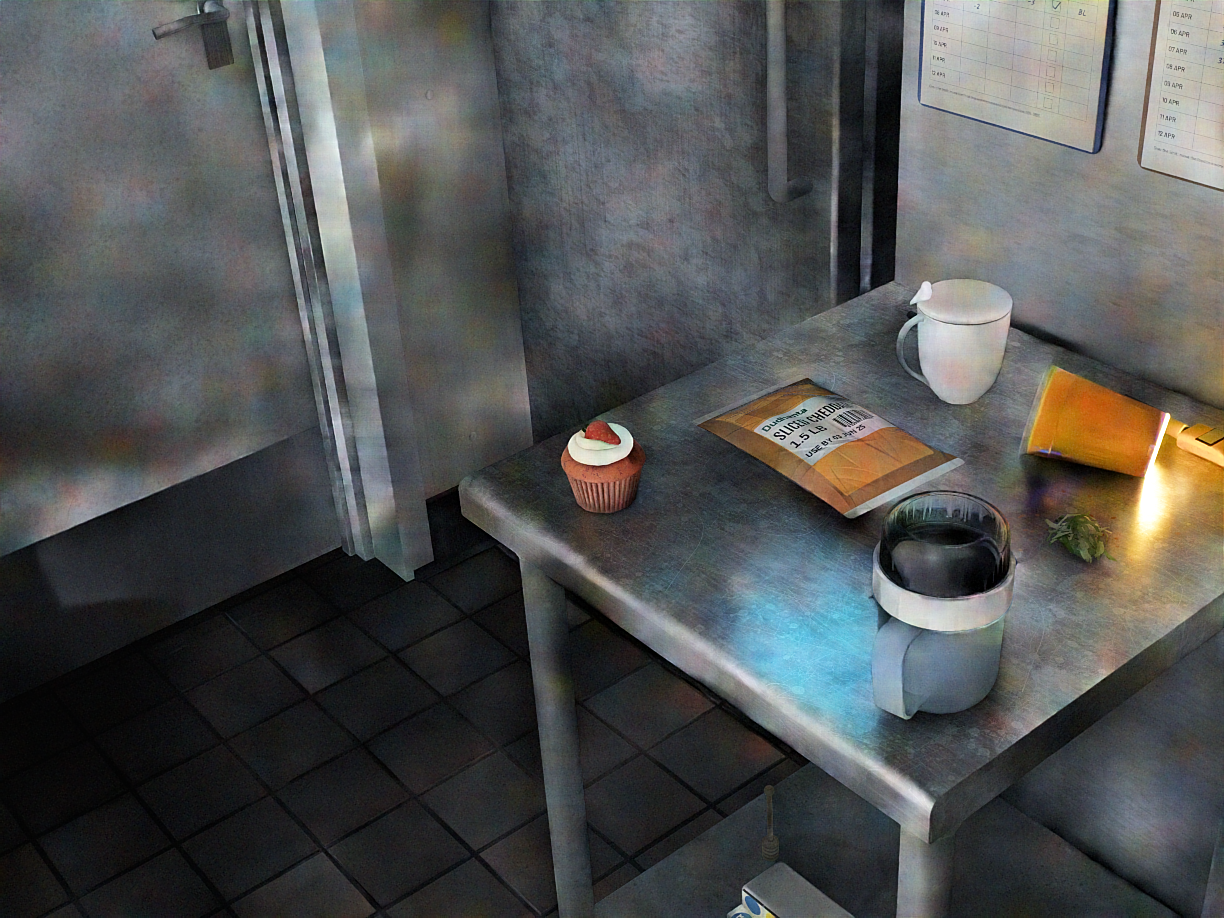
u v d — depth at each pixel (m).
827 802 1.949
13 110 2.233
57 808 2.375
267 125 2.482
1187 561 1.295
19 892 2.232
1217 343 1.487
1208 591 1.259
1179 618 1.233
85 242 2.376
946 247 1.714
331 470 2.814
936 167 1.682
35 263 2.339
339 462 2.801
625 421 1.548
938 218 1.707
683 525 1.386
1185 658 1.665
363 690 2.567
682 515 1.400
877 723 1.151
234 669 2.636
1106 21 1.441
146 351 2.510
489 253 2.669
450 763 2.405
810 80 1.811
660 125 2.061
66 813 2.364
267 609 2.775
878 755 1.122
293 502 2.805
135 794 2.396
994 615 1.095
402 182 2.503
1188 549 1.309
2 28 2.181
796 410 1.458
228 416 2.653
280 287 2.622
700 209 2.061
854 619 1.257
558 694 1.586
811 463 1.386
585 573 1.347
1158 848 1.805
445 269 2.622
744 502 1.412
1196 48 1.379
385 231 2.501
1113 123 1.486
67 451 2.488
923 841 1.168
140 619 2.693
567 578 1.374
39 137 2.271
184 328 2.537
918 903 1.202
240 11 2.394
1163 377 1.551
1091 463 1.399
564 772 1.640
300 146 2.473
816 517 1.384
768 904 1.715
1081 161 1.531
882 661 1.096
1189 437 1.428
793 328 1.696
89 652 2.653
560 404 2.535
